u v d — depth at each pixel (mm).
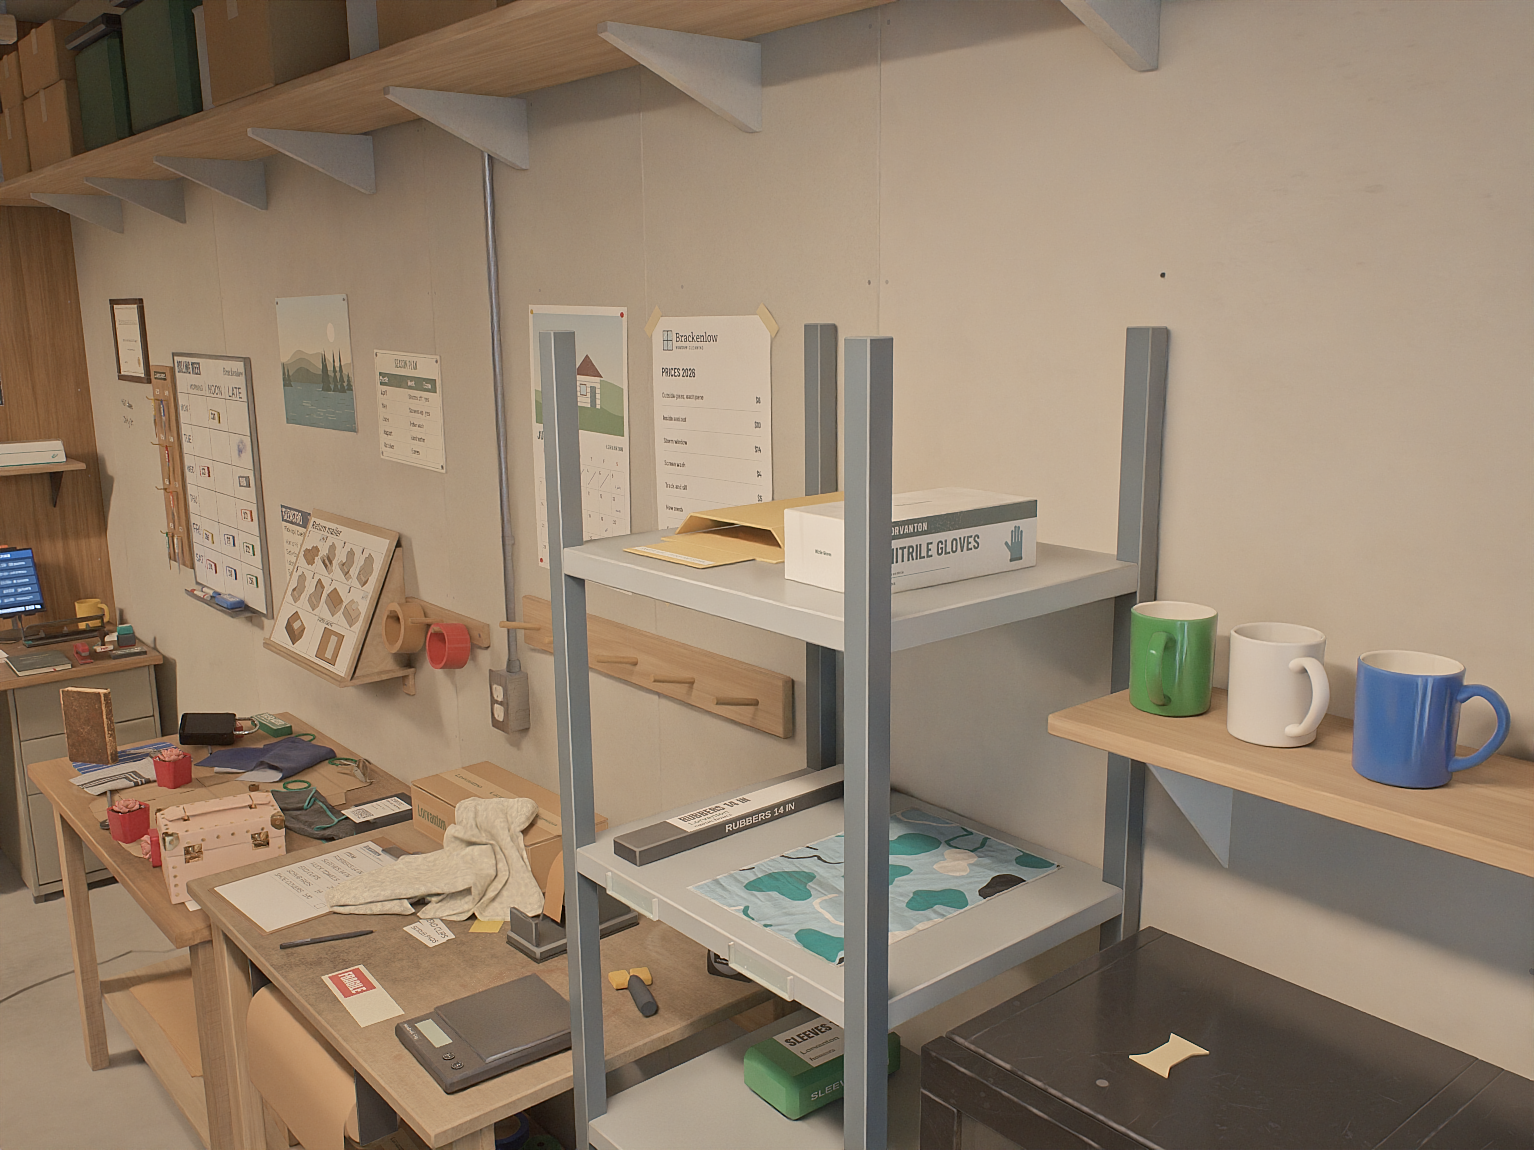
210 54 2345
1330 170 1192
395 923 2078
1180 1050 1180
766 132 1759
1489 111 1085
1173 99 1300
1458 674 1046
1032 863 1504
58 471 4479
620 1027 1773
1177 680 1240
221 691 3952
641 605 2149
